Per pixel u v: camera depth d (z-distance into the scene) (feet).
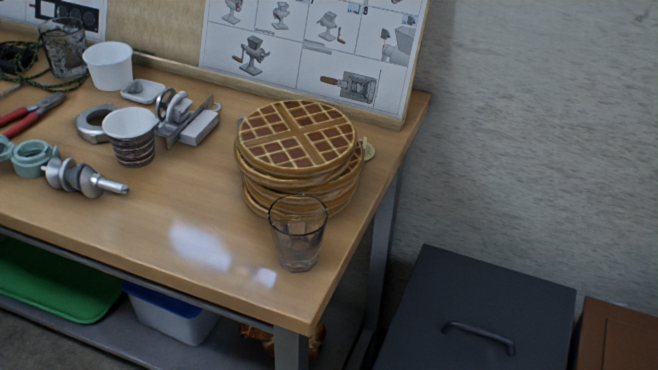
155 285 3.139
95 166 3.342
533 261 4.573
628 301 4.464
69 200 3.134
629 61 3.439
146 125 3.402
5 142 3.293
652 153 3.715
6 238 5.858
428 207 4.638
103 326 5.235
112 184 3.082
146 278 3.164
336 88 3.796
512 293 3.919
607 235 4.191
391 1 3.547
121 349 5.074
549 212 4.256
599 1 3.308
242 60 3.950
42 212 3.062
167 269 2.819
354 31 3.664
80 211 3.078
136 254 2.880
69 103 3.780
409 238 4.905
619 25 3.344
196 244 2.943
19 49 4.119
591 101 3.664
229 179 3.305
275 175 2.852
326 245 2.972
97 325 5.240
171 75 4.064
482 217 4.503
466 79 3.886
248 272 2.826
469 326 3.568
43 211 3.067
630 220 4.053
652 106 3.543
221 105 3.825
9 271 5.624
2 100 3.778
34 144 3.322
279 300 2.713
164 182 3.267
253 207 3.089
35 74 4.014
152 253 2.888
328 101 3.762
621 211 4.038
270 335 5.018
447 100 4.028
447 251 4.172
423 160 4.392
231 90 3.956
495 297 3.890
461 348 3.597
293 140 2.987
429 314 3.773
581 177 3.998
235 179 3.307
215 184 3.271
